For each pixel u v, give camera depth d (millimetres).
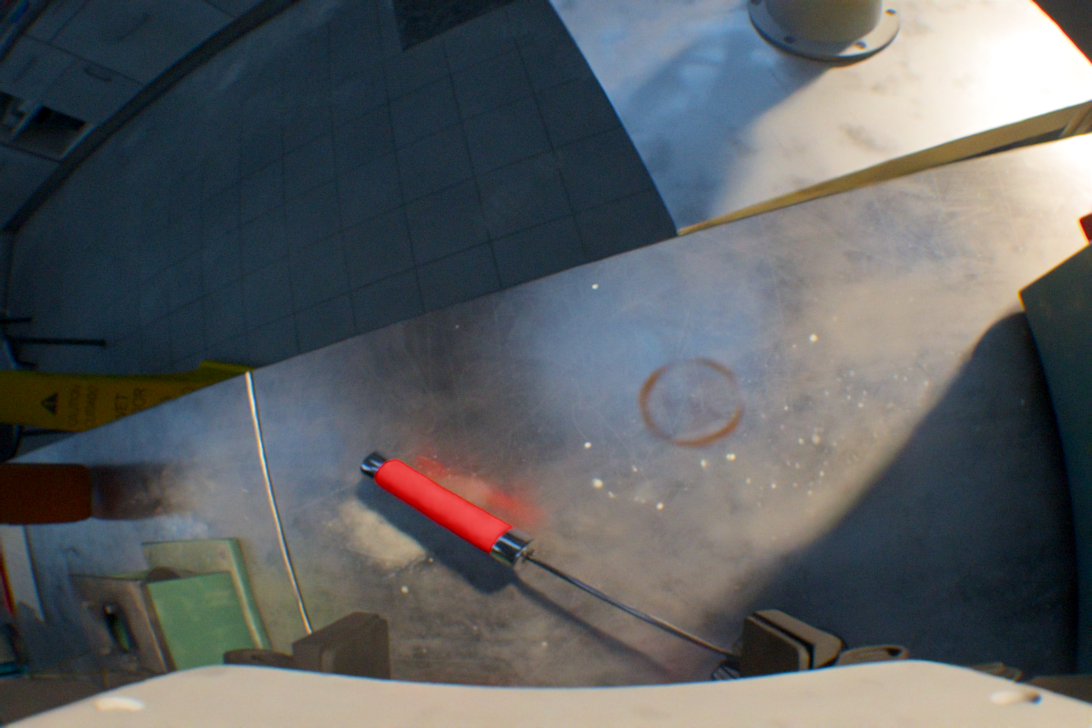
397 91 1598
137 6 1580
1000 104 339
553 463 343
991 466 254
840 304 297
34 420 1010
